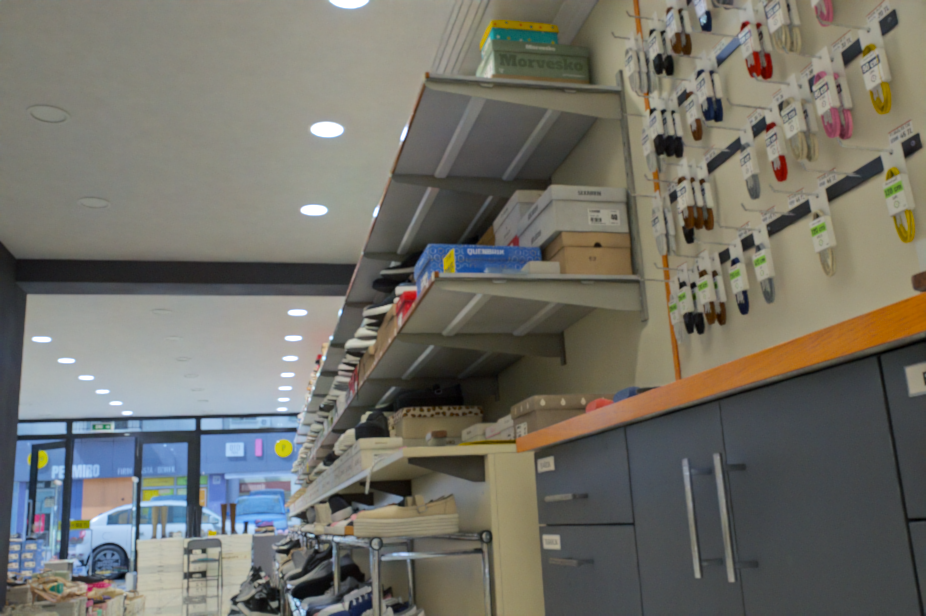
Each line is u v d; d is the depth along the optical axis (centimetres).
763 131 184.6
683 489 133.9
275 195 448.3
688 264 217.0
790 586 106.7
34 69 316.1
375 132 382.5
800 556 104.7
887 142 147.9
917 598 86.1
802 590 104.3
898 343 88.3
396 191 329.5
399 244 392.6
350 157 407.0
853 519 95.4
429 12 294.3
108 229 484.1
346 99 351.3
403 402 328.6
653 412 136.1
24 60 309.8
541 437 190.2
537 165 312.4
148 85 331.8
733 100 196.4
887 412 90.5
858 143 155.1
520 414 241.7
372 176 430.8
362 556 502.1
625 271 249.1
